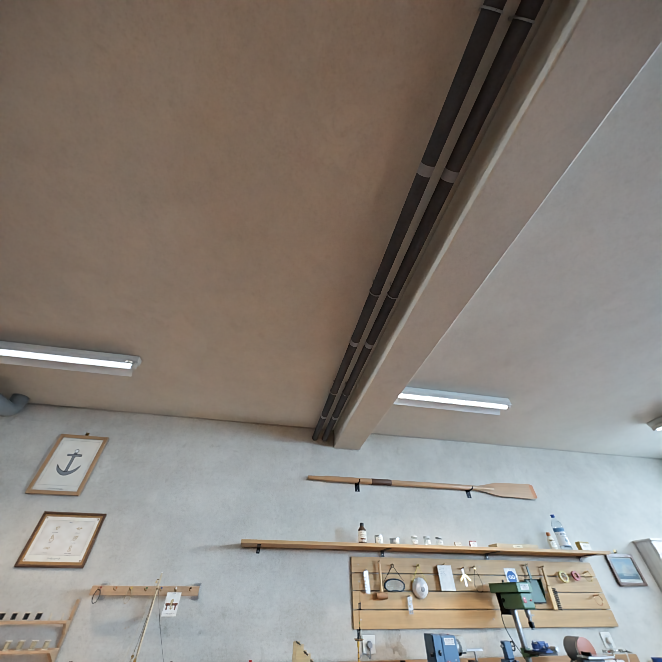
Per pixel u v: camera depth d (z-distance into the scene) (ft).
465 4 2.640
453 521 8.236
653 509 9.679
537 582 7.524
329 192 3.865
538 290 5.078
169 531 6.880
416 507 8.285
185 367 6.806
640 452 10.627
